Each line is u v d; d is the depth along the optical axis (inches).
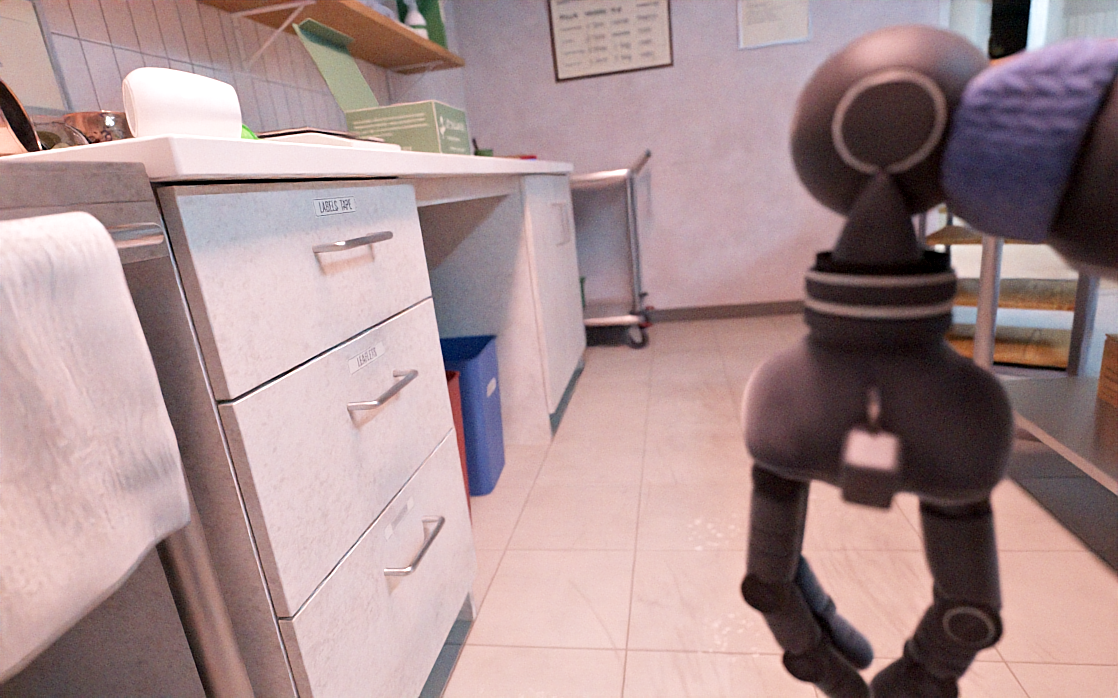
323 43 51.44
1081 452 44.45
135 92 22.07
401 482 34.51
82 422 13.89
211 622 21.87
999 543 49.19
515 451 76.13
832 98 9.15
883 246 9.17
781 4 112.05
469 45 122.85
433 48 81.83
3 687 28.45
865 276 9.74
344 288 29.77
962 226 94.84
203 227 21.04
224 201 22.11
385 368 33.43
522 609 47.53
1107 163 7.79
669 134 121.75
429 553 37.65
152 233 16.47
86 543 13.64
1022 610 42.04
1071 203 8.31
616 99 121.43
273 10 58.86
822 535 52.70
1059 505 53.30
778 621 11.96
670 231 127.13
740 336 115.94
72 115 33.89
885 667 12.32
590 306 128.45
